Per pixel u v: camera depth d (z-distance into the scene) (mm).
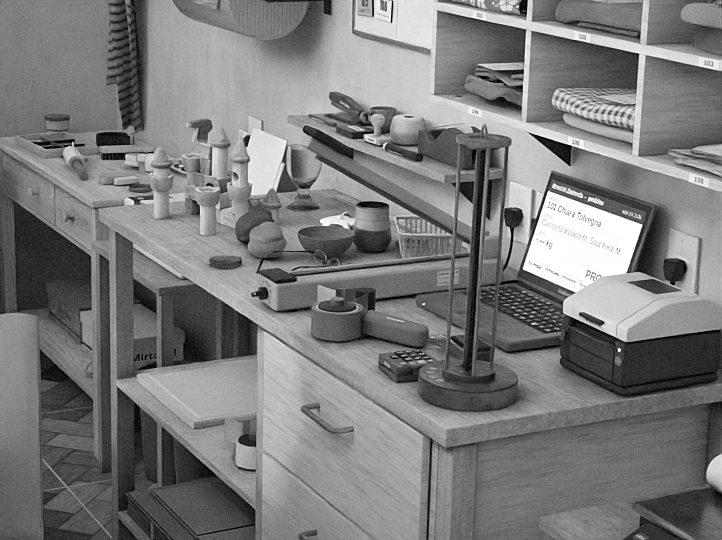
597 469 2735
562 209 3161
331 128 3833
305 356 2950
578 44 2790
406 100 3776
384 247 3520
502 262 3273
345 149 3057
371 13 3849
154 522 3822
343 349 2867
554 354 2873
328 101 4129
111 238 3864
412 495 2627
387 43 3830
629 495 2783
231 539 3706
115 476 4010
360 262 3444
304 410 2869
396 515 2682
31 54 5358
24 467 3074
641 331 2642
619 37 2553
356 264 3198
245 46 4549
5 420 3219
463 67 3058
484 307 3069
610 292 2747
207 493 3959
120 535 4038
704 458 2843
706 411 2818
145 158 4787
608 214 3042
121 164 4951
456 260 3247
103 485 4507
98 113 5514
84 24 5417
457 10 2939
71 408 5089
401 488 2658
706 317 2699
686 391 2712
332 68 4092
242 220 3535
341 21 4025
